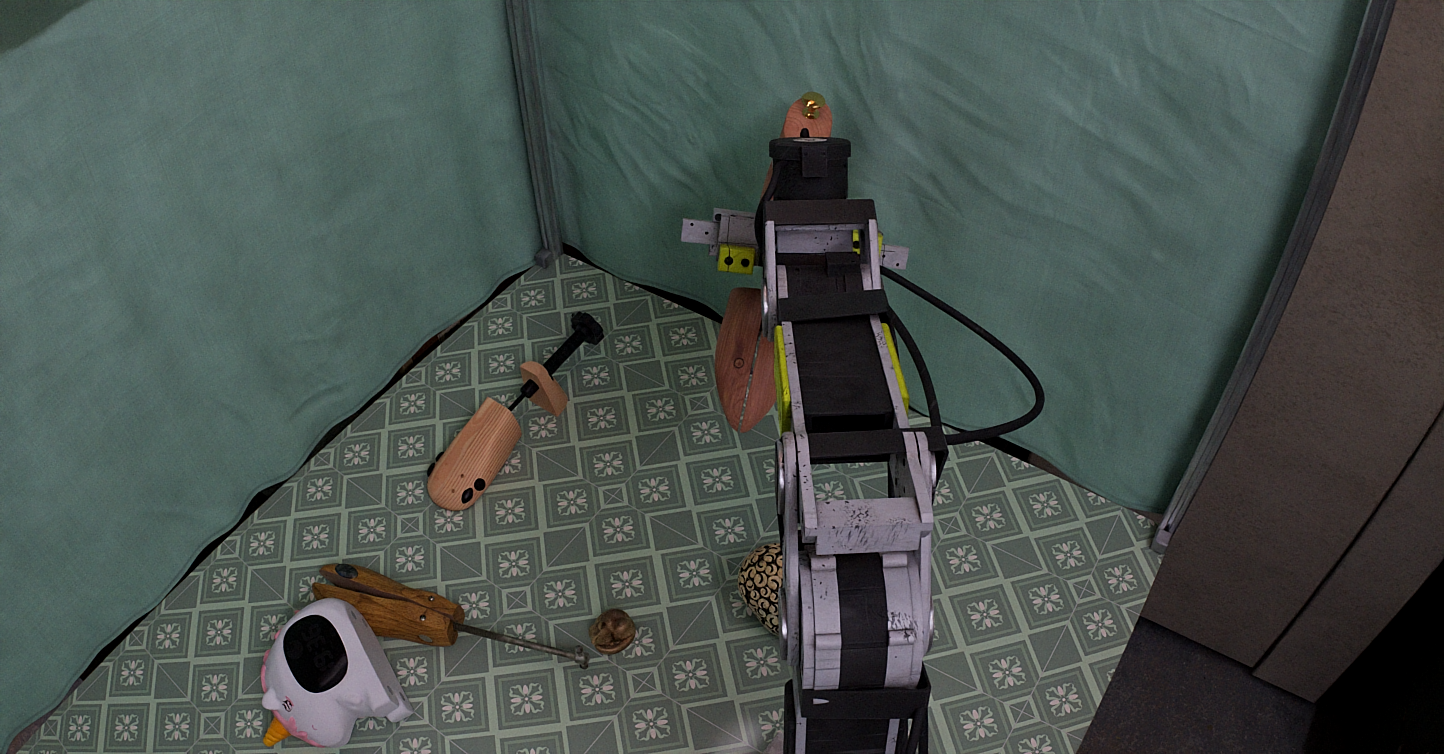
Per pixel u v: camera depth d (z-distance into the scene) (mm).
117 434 840
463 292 1253
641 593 981
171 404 890
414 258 1158
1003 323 1004
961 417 1120
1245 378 827
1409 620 1464
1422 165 942
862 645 495
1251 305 810
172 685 873
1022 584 981
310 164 945
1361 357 1146
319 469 1089
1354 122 623
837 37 904
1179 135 759
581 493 1071
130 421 852
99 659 1161
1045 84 802
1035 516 1042
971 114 867
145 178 765
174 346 881
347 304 1074
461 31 1058
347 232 1037
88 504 819
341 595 916
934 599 972
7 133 616
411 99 1036
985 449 1111
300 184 944
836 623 496
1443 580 1372
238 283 921
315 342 1054
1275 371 1251
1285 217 737
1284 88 666
